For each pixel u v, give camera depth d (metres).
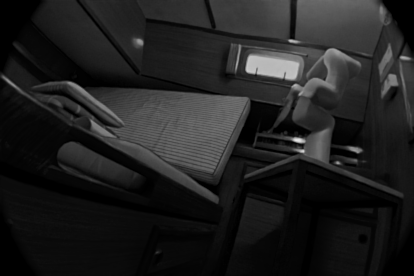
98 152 0.291
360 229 0.805
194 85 1.664
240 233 0.956
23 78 1.427
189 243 0.653
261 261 0.874
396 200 0.482
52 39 1.585
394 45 0.905
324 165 0.473
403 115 0.796
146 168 0.402
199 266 0.795
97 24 1.254
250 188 1.032
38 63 1.445
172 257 0.551
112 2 1.309
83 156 0.470
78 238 0.273
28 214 0.201
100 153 0.295
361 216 0.836
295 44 1.425
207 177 0.920
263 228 0.936
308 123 0.733
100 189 0.303
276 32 1.419
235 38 1.553
